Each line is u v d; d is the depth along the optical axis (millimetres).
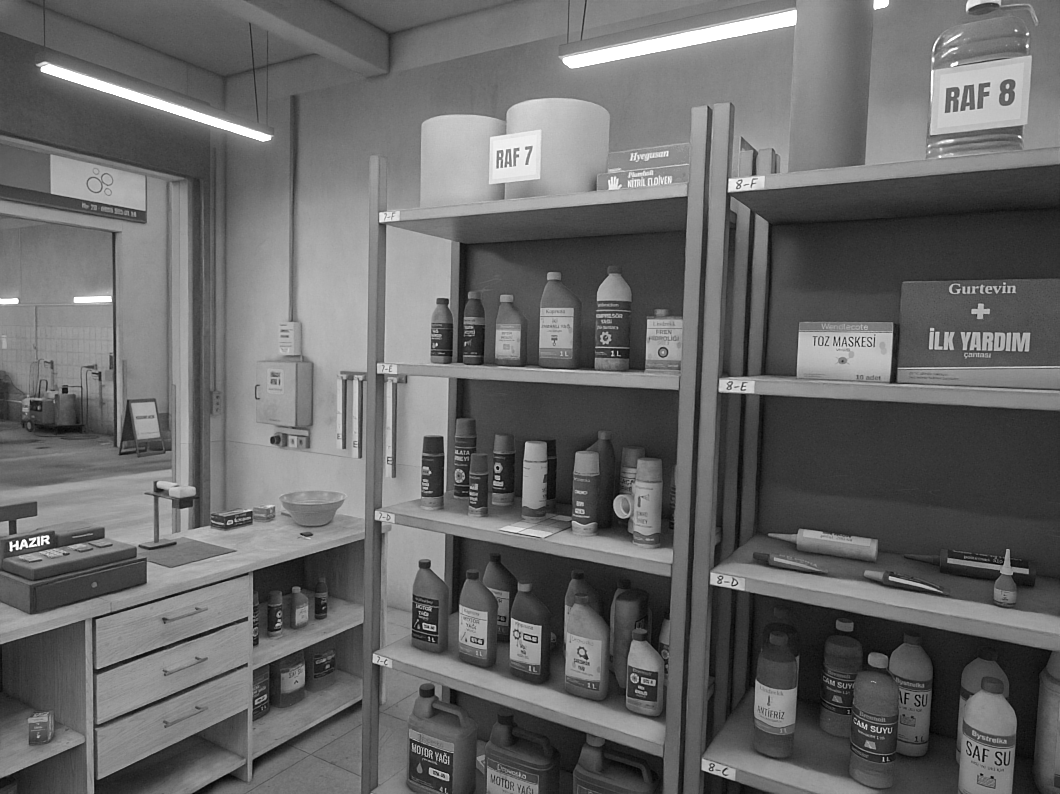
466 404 2300
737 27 2632
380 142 4898
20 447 11719
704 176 1482
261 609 3600
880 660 1444
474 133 1865
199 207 5550
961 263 1595
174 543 3114
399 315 4876
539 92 4257
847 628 1633
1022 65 1199
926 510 1651
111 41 4938
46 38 4597
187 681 2702
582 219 1795
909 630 1679
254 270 5605
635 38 2821
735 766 1505
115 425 12092
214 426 5790
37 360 14696
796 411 1787
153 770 2874
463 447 2145
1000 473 1575
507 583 2091
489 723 2306
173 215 5577
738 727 1664
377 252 1943
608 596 2072
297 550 3098
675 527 1545
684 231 1913
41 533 2502
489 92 4435
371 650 2015
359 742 3302
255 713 3262
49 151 4761
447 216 1820
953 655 1635
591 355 2067
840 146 1453
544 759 1854
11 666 2654
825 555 1654
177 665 2663
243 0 3865
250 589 2932
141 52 5117
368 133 4950
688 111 3807
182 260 5543
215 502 5838
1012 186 1336
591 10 4066
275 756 3171
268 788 2942
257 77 5496
